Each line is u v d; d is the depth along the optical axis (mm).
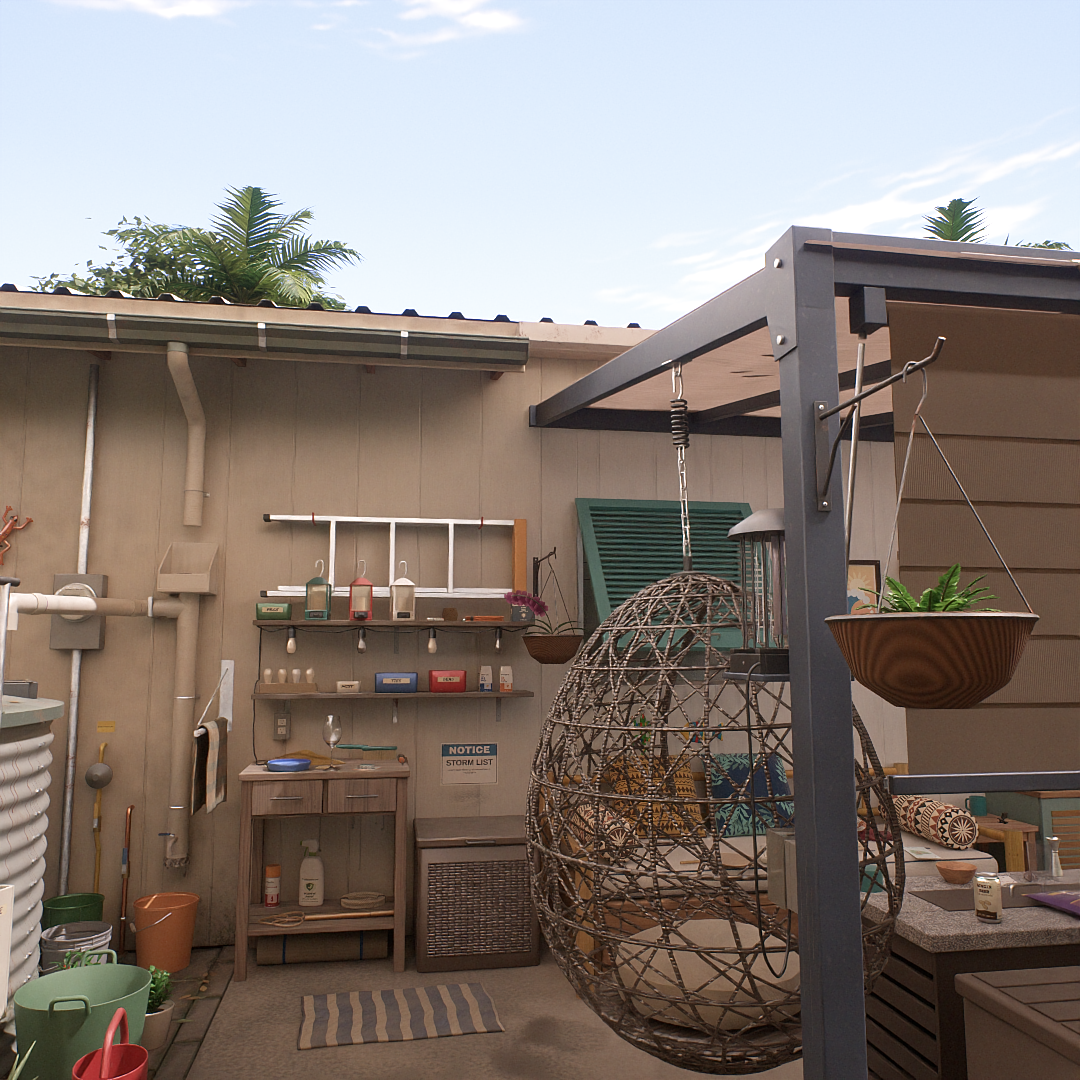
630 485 4645
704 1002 1864
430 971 3712
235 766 4157
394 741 4291
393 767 3896
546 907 2134
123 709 4105
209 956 3910
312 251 30252
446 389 4540
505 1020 3233
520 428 4581
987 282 1720
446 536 4451
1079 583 1688
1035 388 1717
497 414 4570
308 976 3670
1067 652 1668
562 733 2572
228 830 4119
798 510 1606
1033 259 1711
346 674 4290
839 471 1609
